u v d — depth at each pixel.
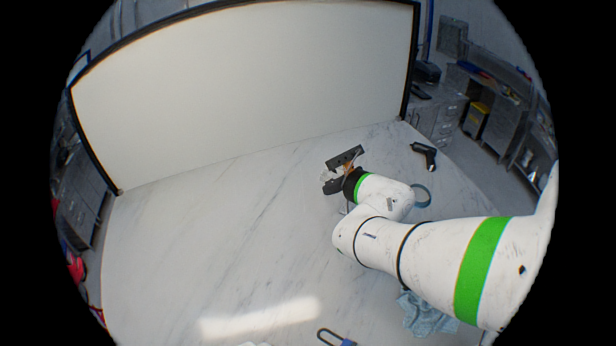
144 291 0.554
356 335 0.474
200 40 0.659
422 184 0.860
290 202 0.840
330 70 0.924
